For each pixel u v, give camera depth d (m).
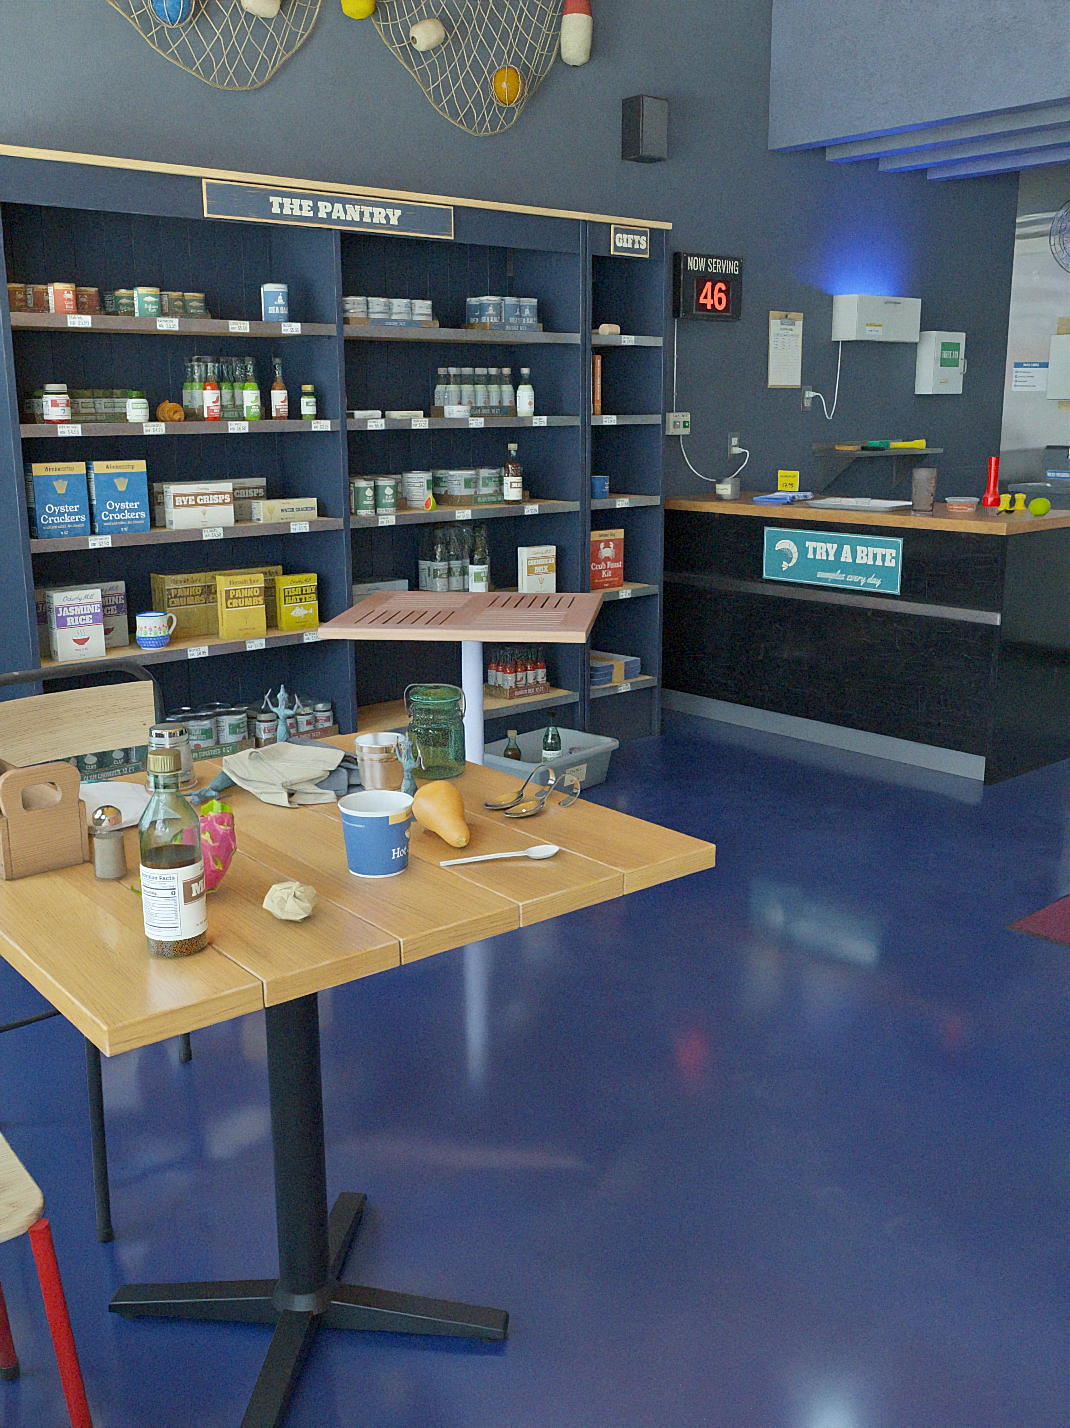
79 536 3.634
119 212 3.874
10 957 1.404
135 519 3.718
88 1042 2.060
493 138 4.713
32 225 3.720
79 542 3.591
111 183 3.489
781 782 4.618
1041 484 6.952
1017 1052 2.702
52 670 2.357
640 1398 1.769
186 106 3.965
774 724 5.295
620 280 5.021
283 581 4.095
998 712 4.515
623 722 5.152
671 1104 2.510
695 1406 1.755
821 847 3.946
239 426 3.844
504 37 4.672
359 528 4.602
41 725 2.367
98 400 3.770
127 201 3.524
